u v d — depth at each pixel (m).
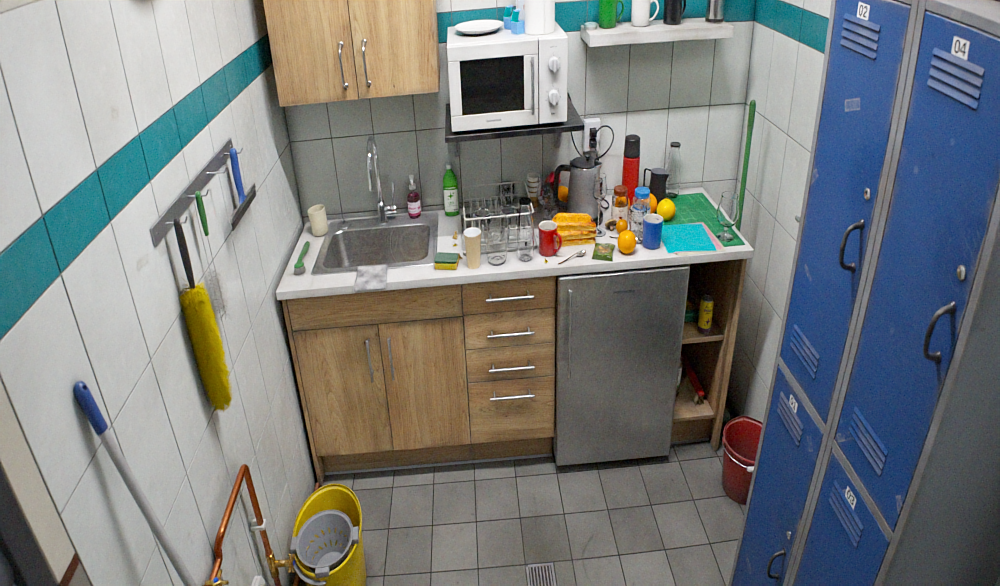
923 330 1.055
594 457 2.624
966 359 0.957
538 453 2.743
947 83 0.952
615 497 2.535
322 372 2.455
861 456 1.269
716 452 2.685
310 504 2.293
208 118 1.766
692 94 2.565
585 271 2.261
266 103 2.312
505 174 2.684
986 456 1.057
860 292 1.258
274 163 2.378
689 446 2.727
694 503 2.473
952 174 0.958
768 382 2.507
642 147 2.653
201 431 1.613
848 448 1.320
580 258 2.291
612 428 2.563
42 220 1.007
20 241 0.946
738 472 2.378
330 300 2.324
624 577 2.233
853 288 1.284
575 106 2.573
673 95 2.565
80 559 1.048
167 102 1.510
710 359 2.643
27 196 0.968
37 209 0.995
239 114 2.023
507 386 2.509
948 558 1.174
